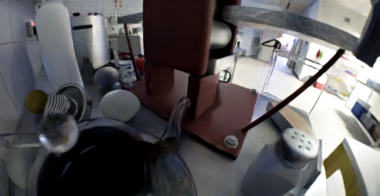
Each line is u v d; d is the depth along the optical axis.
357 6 1.054
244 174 0.141
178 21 0.161
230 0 0.221
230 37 0.249
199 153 0.173
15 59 0.173
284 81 3.023
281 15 0.115
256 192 0.105
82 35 0.356
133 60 0.348
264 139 0.199
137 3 3.156
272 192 0.091
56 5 0.139
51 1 0.128
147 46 0.223
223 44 0.241
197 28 0.149
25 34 0.264
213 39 0.185
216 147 0.173
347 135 1.015
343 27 1.791
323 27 0.086
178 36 0.172
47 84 0.316
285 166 0.079
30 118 0.161
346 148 0.120
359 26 1.359
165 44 0.193
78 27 0.314
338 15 1.768
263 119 0.170
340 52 0.083
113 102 0.181
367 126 0.813
